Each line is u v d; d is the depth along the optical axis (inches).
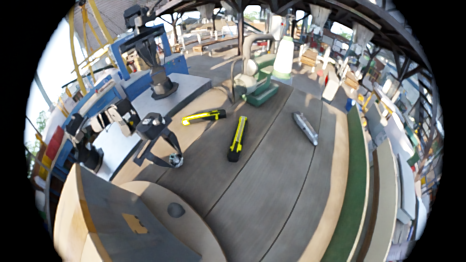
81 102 26.05
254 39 11.10
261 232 9.01
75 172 2.35
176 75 33.07
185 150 14.50
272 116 17.57
